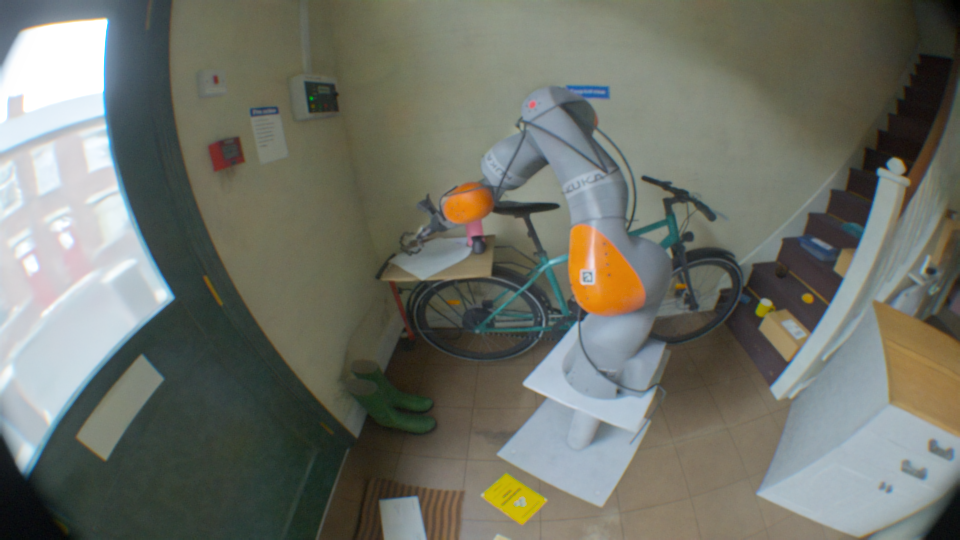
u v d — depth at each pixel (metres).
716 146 1.194
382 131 1.263
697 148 1.213
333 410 1.009
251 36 0.550
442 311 1.816
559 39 1.014
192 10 0.288
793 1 0.608
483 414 1.240
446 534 0.680
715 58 0.954
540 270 1.216
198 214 0.507
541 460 0.979
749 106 1.050
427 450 1.058
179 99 0.387
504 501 0.821
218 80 0.474
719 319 1.361
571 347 0.786
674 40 0.946
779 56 0.851
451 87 1.153
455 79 1.133
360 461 0.979
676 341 1.485
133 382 0.259
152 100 0.305
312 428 0.846
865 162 0.982
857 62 0.647
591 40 1.003
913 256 0.468
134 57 0.201
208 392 0.474
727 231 1.432
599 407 0.644
